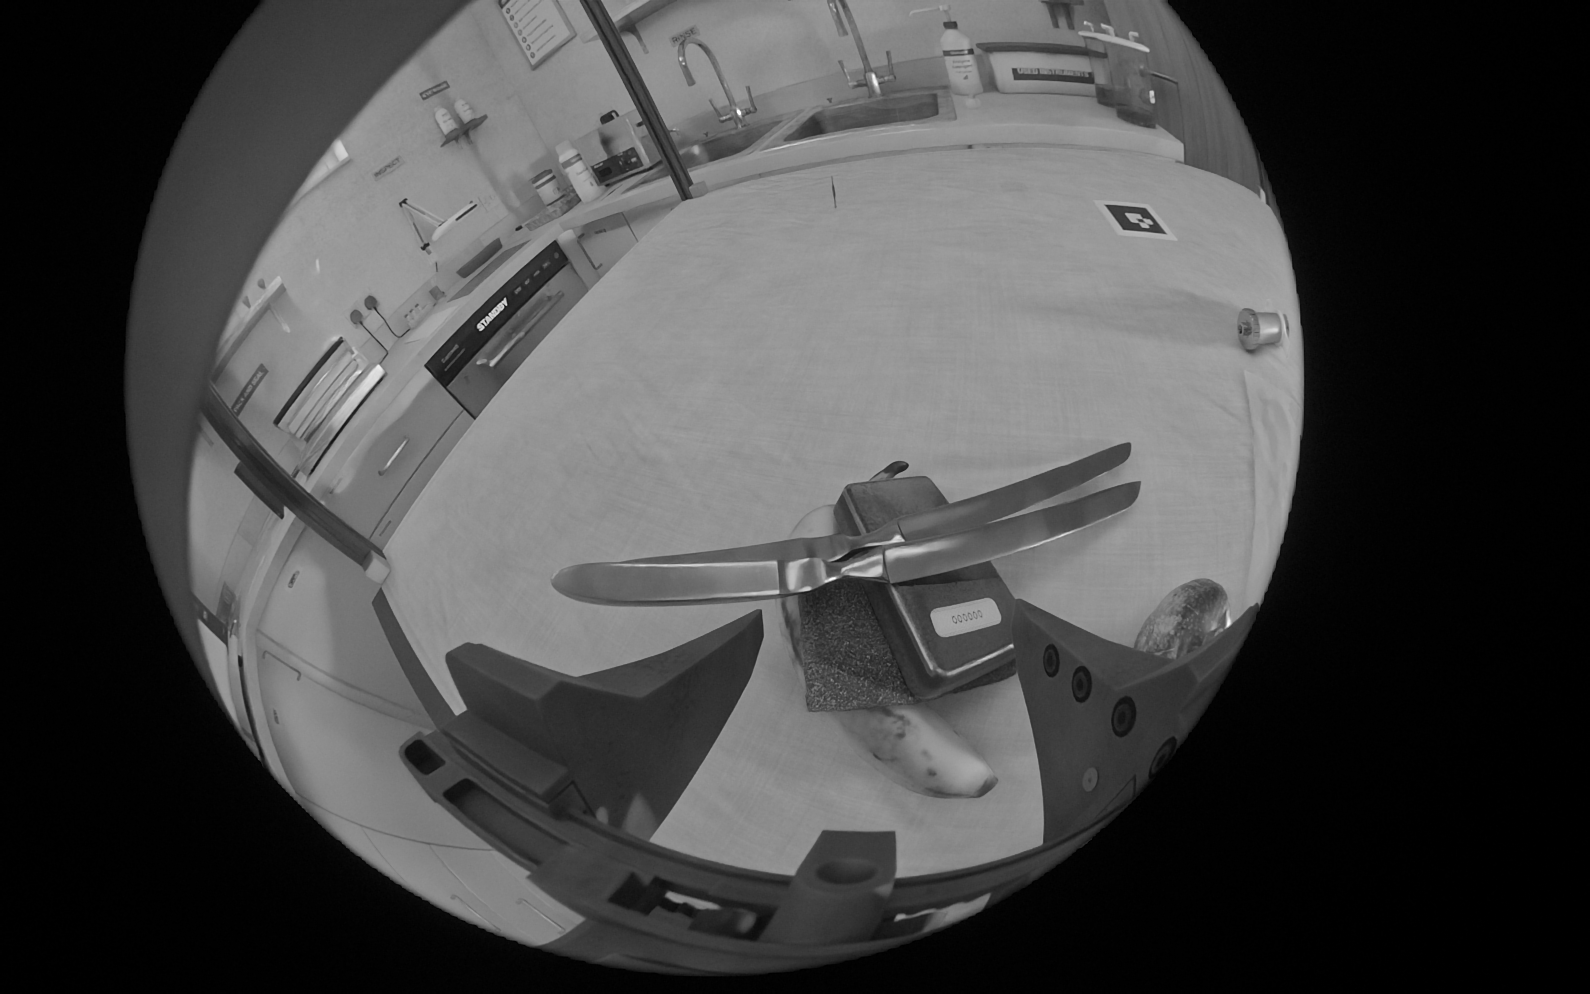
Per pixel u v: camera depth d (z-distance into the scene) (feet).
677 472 1.006
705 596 0.458
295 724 0.964
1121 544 0.428
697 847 0.362
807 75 3.555
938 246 1.238
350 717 1.756
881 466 0.789
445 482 1.440
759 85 3.869
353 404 2.790
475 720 0.171
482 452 1.474
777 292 1.415
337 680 1.991
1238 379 0.372
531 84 4.908
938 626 0.395
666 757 0.209
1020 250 1.051
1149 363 0.591
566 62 4.437
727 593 0.459
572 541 0.971
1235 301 0.449
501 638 0.813
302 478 2.543
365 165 3.504
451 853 0.938
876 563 0.468
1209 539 0.287
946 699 0.431
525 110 5.337
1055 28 1.791
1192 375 0.491
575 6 3.675
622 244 4.130
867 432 0.863
